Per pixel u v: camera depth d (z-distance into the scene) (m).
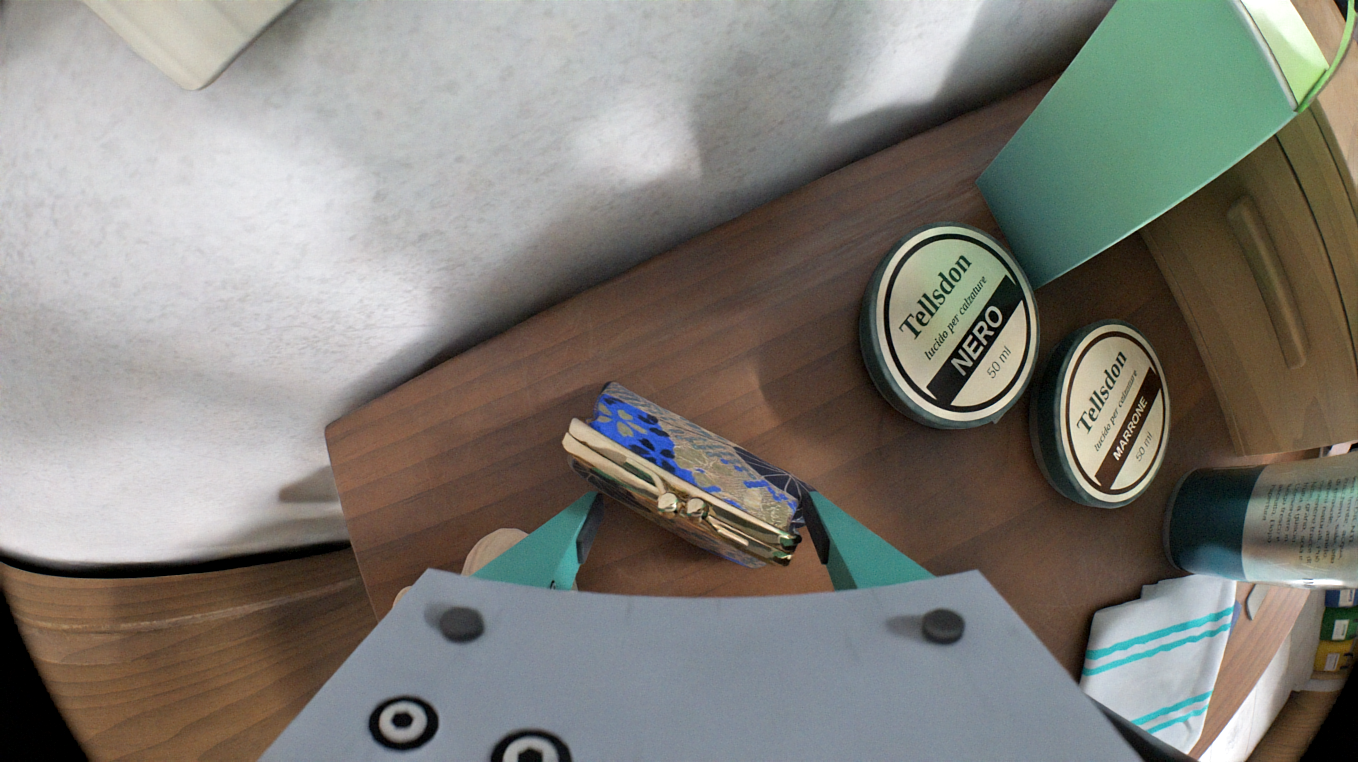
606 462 0.137
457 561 0.185
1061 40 0.212
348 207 0.115
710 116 0.161
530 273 0.202
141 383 0.109
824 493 0.181
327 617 0.628
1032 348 0.162
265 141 0.081
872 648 0.050
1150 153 0.103
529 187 0.151
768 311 0.201
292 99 0.078
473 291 0.192
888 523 0.176
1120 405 0.152
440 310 0.192
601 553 0.182
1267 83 0.054
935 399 0.162
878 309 0.172
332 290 0.141
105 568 0.261
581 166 0.154
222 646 0.381
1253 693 0.526
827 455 0.185
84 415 0.092
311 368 0.176
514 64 0.105
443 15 0.084
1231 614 0.116
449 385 0.205
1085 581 0.156
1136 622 0.139
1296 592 0.112
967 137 0.214
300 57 0.071
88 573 0.241
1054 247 0.166
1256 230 0.112
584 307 0.208
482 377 0.204
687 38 0.123
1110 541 0.159
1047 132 0.147
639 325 0.204
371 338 0.182
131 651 0.214
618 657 0.051
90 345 0.077
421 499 0.192
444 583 0.061
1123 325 0.160
